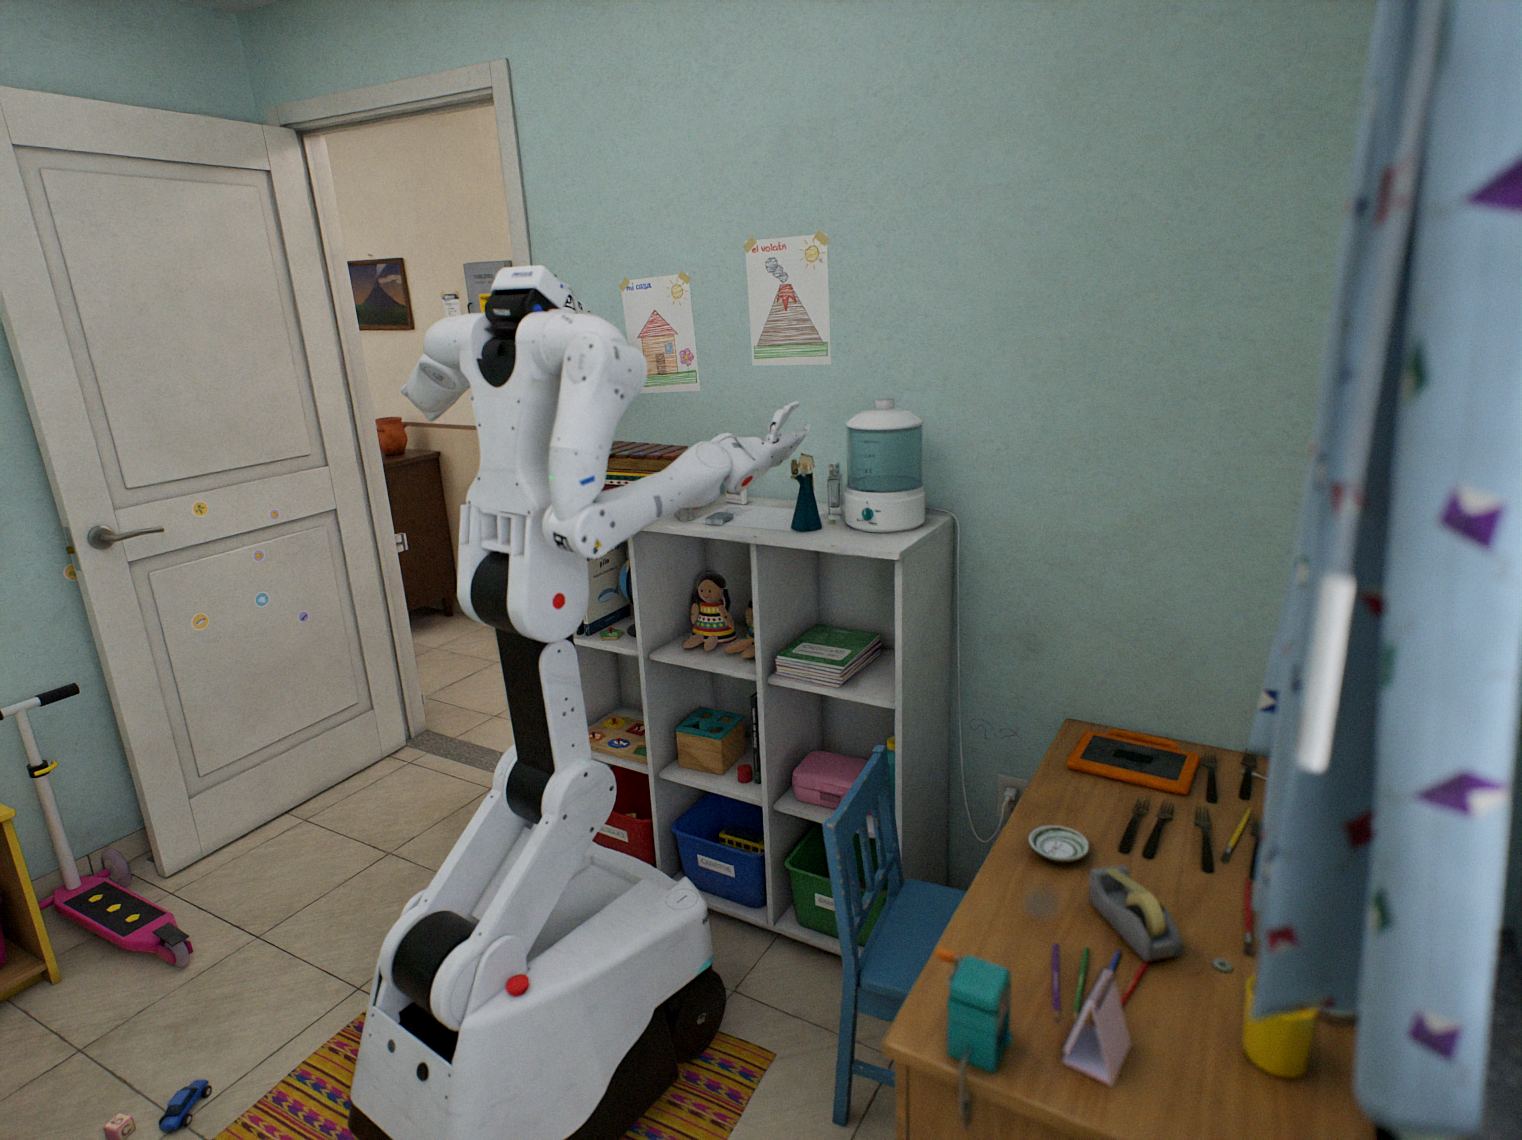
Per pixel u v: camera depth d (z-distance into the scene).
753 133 2.041
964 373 1.949
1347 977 0.761
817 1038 1.998
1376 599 0.660
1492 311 0.521
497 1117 1.599
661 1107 1.849
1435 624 0.571
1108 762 1.807
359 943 2.361
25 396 2.275
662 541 2.236
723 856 2.297
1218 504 1.772
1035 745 2.105
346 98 2.614
